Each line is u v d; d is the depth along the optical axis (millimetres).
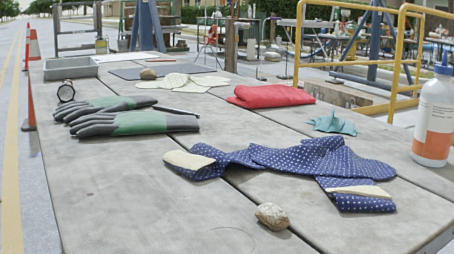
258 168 526
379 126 752
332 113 739
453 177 507
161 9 9026
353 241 365
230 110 845
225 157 510
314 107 889
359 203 417
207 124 741
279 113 829
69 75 1195
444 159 537
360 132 706
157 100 873
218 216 412
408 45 12102
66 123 713
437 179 502
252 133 693
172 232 379
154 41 9193
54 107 848
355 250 350
